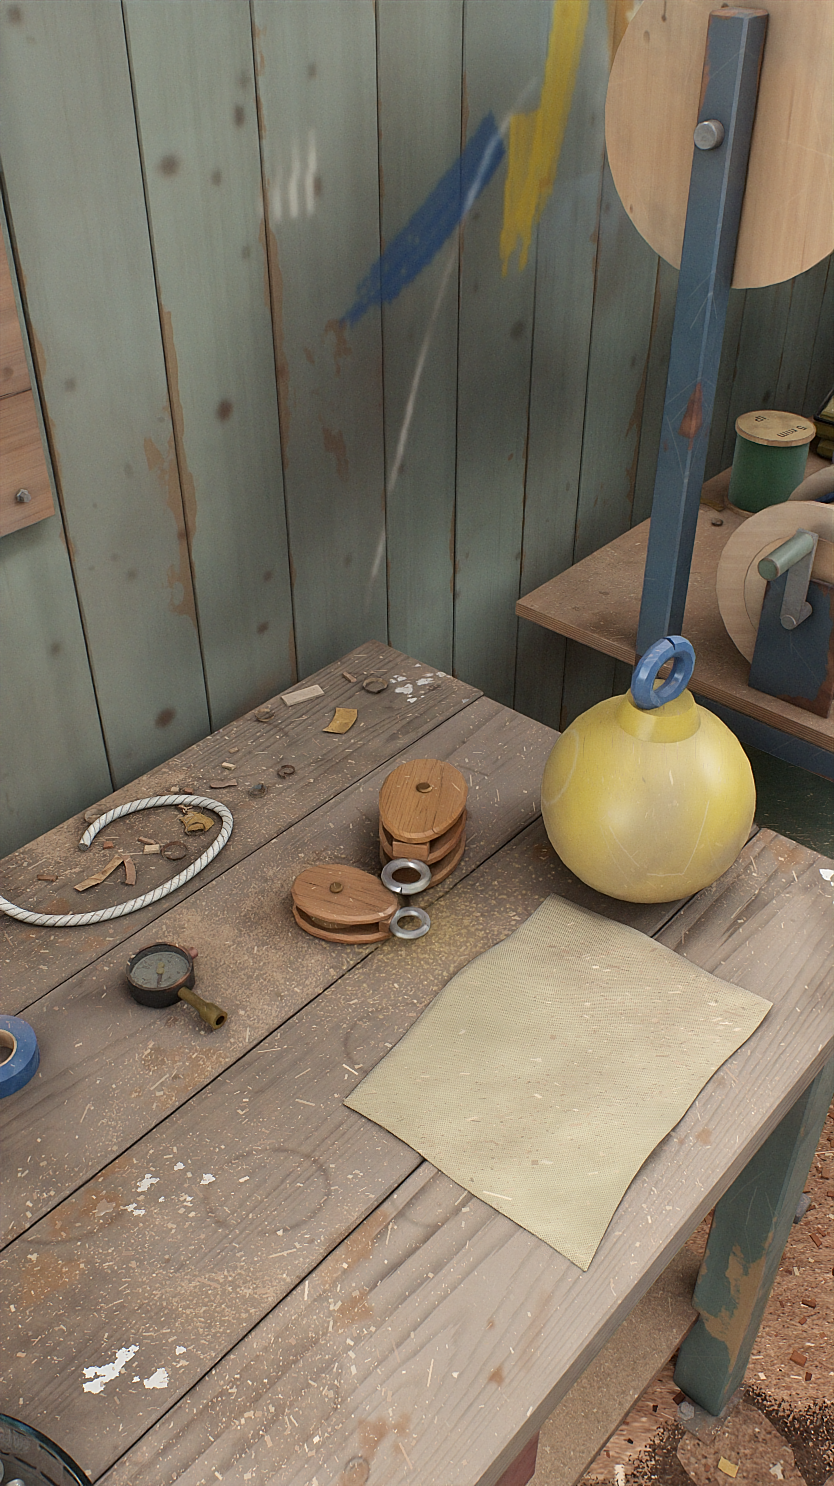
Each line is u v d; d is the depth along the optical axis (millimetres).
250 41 1108
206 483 1281
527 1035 1037
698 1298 1524
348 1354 829
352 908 1111
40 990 1082
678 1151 951
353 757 1339
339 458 1416
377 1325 844
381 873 1196
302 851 1221
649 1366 1484
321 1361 825
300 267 1260
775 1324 1714
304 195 1224
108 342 1124
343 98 1214
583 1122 964
